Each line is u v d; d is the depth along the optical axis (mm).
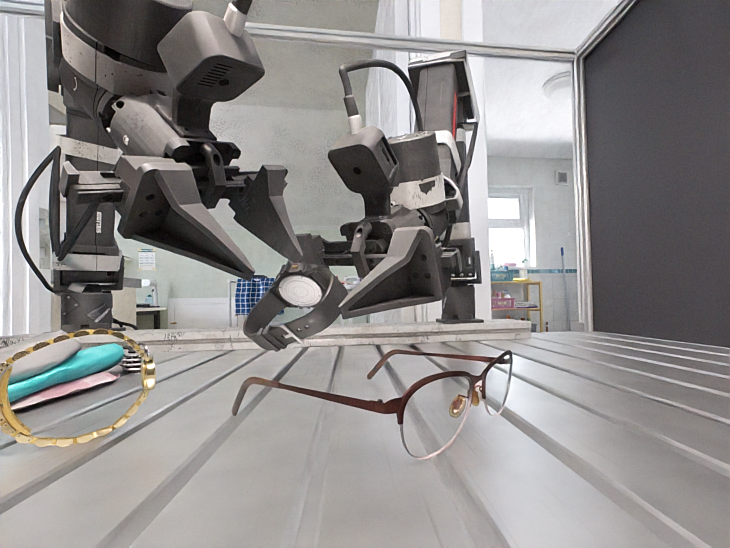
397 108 1086
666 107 557
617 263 663
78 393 302
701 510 121
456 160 475
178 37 213
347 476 149
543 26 2096
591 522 115
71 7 225
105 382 323
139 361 382
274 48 2224
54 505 134
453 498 152
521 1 1917
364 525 116
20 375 260
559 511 121
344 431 201
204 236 243
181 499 134
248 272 243
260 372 375
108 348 358
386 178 299
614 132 664
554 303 4048
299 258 288
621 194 650
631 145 625
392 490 137
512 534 110
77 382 300
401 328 595
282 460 165
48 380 272
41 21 936
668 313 558
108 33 228
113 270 557
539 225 4054
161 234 248
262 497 134
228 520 120
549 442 184
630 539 107
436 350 511
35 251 876
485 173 993
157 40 238
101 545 112
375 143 284
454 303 627
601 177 701
